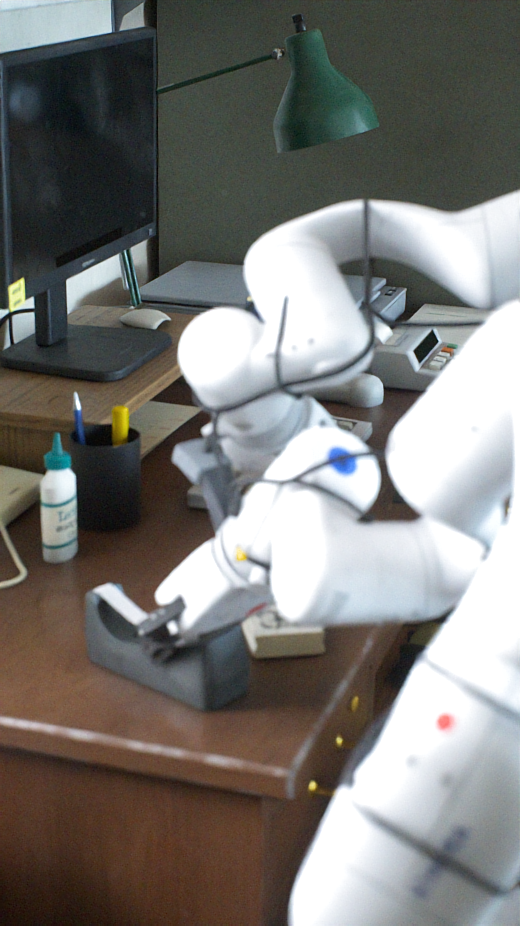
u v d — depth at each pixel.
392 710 0.912
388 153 2.615
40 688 1.399
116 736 1.322
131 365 1.980
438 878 0.808
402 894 0.817
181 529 1.753
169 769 1.308
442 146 2.584
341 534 1.134
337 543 1.125
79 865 1.397
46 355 2.006
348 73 2.593
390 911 0.822
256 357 1.264
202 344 1.277
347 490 1.160
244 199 2.720
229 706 1.374
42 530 1.652
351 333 1.256
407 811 0.802
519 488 0.835
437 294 2.667
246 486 1.820
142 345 2.057
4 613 1.542
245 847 1.334
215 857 1.347
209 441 1.299
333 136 2.161
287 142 2.190
